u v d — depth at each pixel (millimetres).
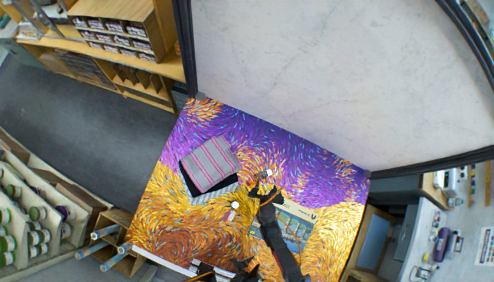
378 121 535
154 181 928
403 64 293
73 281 858
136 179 1740
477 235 402
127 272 1238
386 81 375
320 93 587
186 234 885
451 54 160
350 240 871
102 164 1761
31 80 1956
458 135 289
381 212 1523
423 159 522
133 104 1868
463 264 441
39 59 1592
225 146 944
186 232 887
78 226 1180
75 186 1529
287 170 940
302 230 870
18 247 603
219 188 904
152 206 907
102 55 1080
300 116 788
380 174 820
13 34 1094
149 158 1774
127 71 1325
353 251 1462
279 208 890
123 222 1327
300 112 759
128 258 1461
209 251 871
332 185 926
